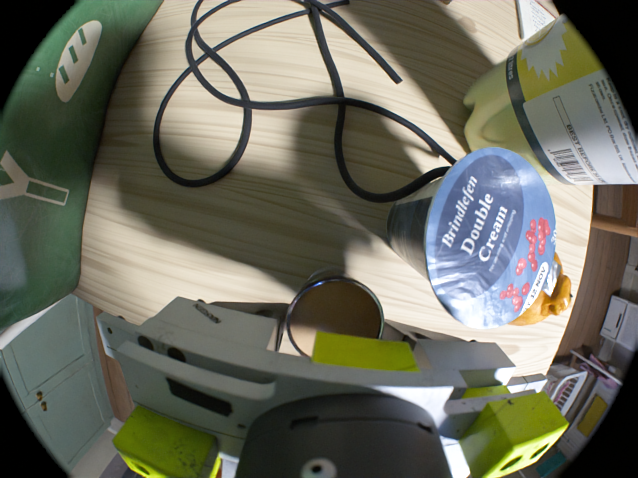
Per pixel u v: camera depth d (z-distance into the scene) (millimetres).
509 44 163
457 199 86
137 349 61
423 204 110
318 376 55
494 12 157
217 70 173
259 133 179
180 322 80
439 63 170
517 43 162
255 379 67
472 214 87
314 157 181
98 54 124
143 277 192
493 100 121
